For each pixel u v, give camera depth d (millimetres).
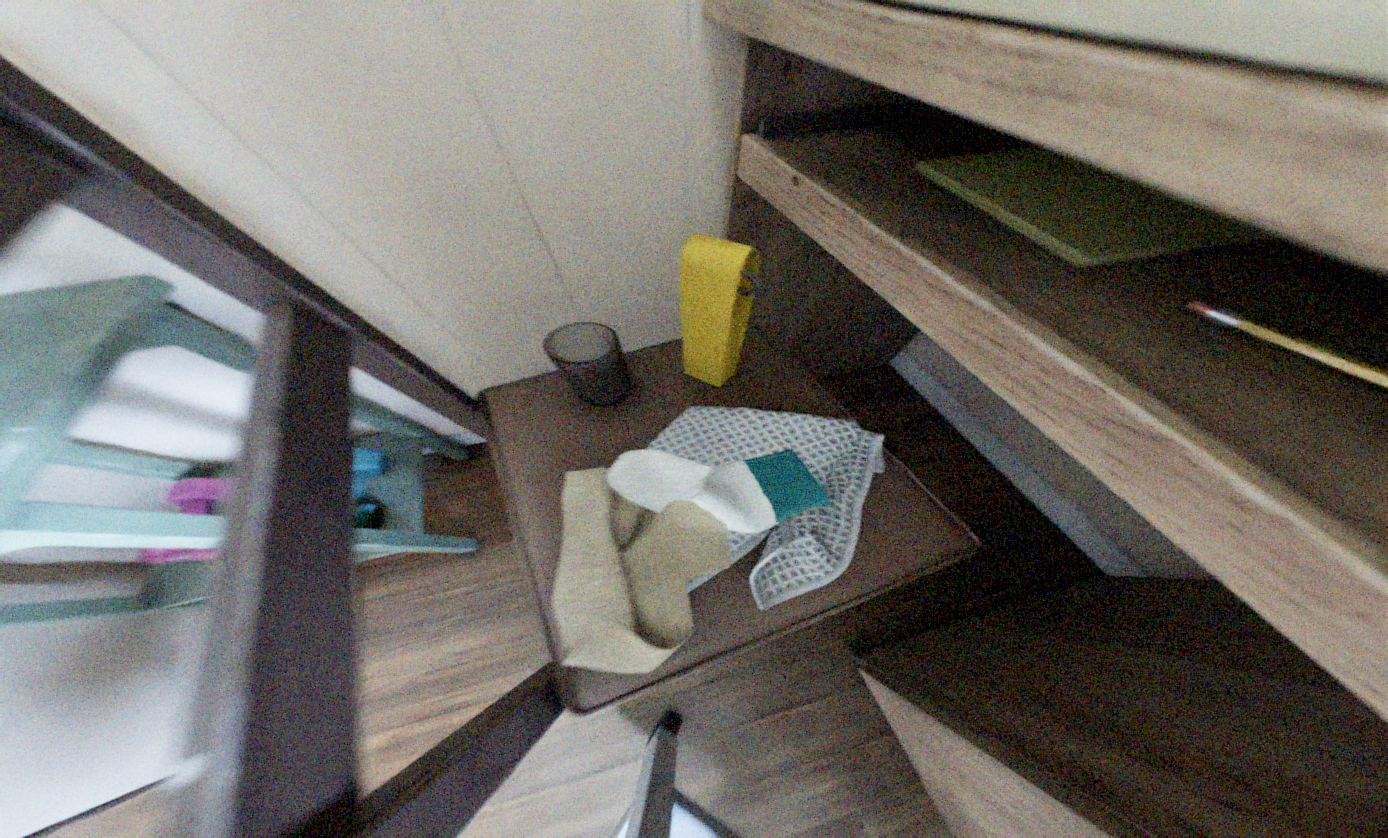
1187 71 90
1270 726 260
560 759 541
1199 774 238
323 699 122
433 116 297
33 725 450
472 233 396
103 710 503
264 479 143
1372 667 112
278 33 239
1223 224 215
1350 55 76
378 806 122
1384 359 162
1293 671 306
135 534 279
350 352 240
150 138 269
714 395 377
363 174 322
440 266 424
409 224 371
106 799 478
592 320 576
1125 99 100
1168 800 227
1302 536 115
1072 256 207
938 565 280
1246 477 124
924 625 626
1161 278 199
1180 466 136
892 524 296
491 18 256
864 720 556
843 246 257
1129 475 151
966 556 283
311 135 290
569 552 279
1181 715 291
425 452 844
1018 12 118
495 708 206
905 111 344
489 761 164
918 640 584
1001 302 180
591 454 341
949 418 858
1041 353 165
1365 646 112
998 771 299
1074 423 163
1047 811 260
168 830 87
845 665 597
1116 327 178
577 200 391
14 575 478
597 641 245
